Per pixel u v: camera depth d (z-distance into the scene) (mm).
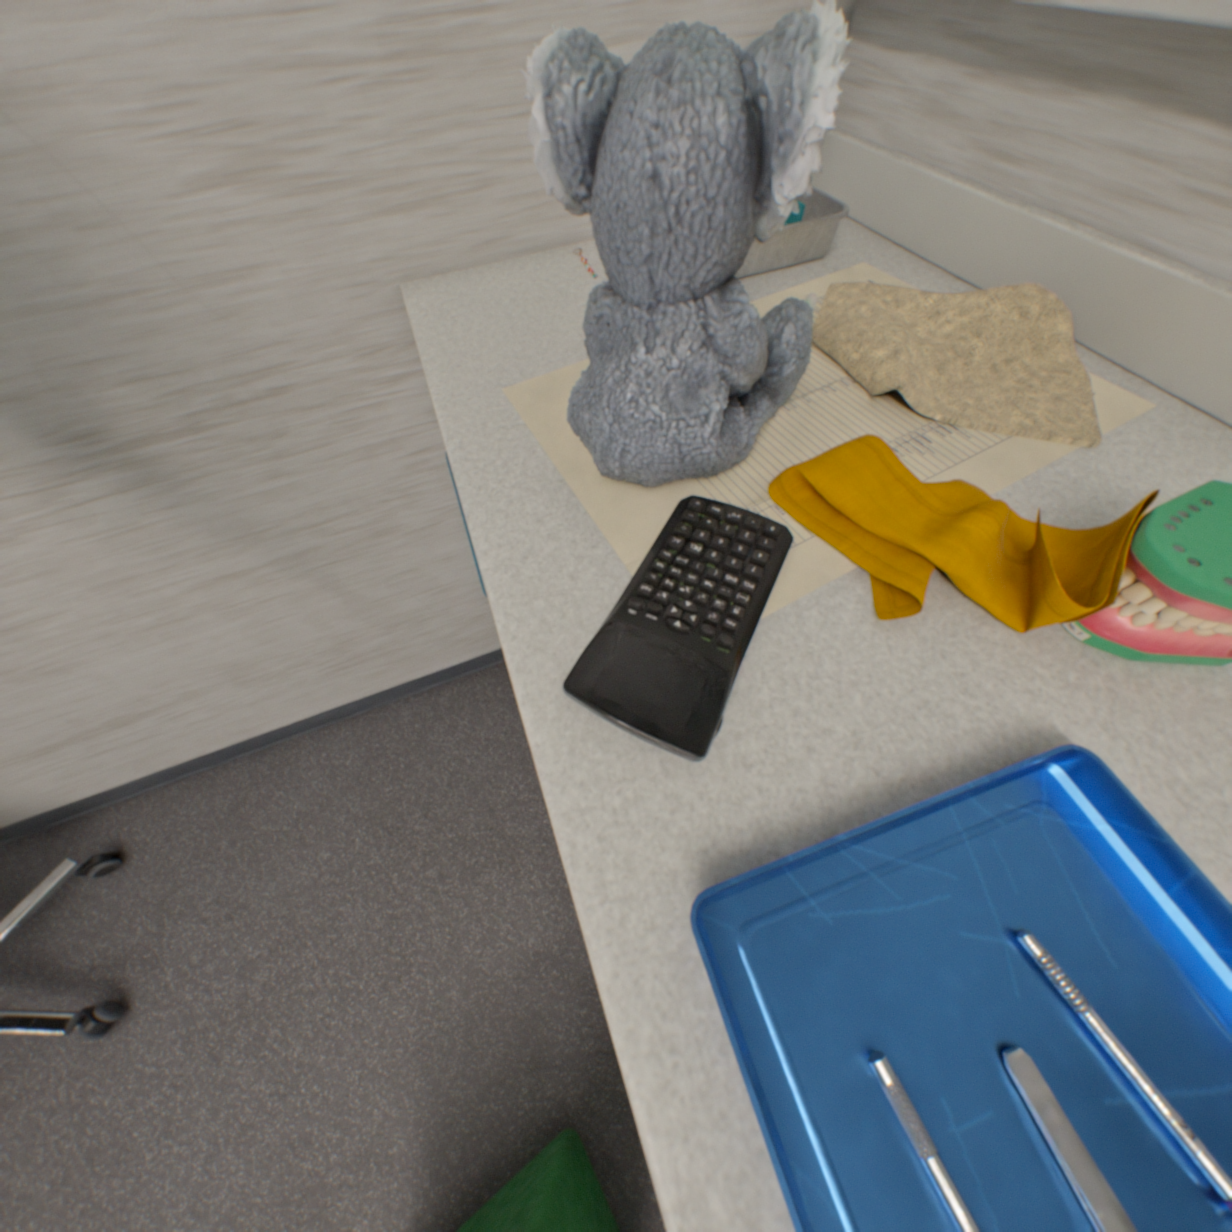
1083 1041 155
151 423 517
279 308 478
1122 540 210
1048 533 262
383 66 378
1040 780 199
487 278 491
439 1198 737
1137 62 305
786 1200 128
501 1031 842
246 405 538
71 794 1022
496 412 363
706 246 213
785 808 200
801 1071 155
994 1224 136
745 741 216
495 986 877
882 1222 137
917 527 258
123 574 650
